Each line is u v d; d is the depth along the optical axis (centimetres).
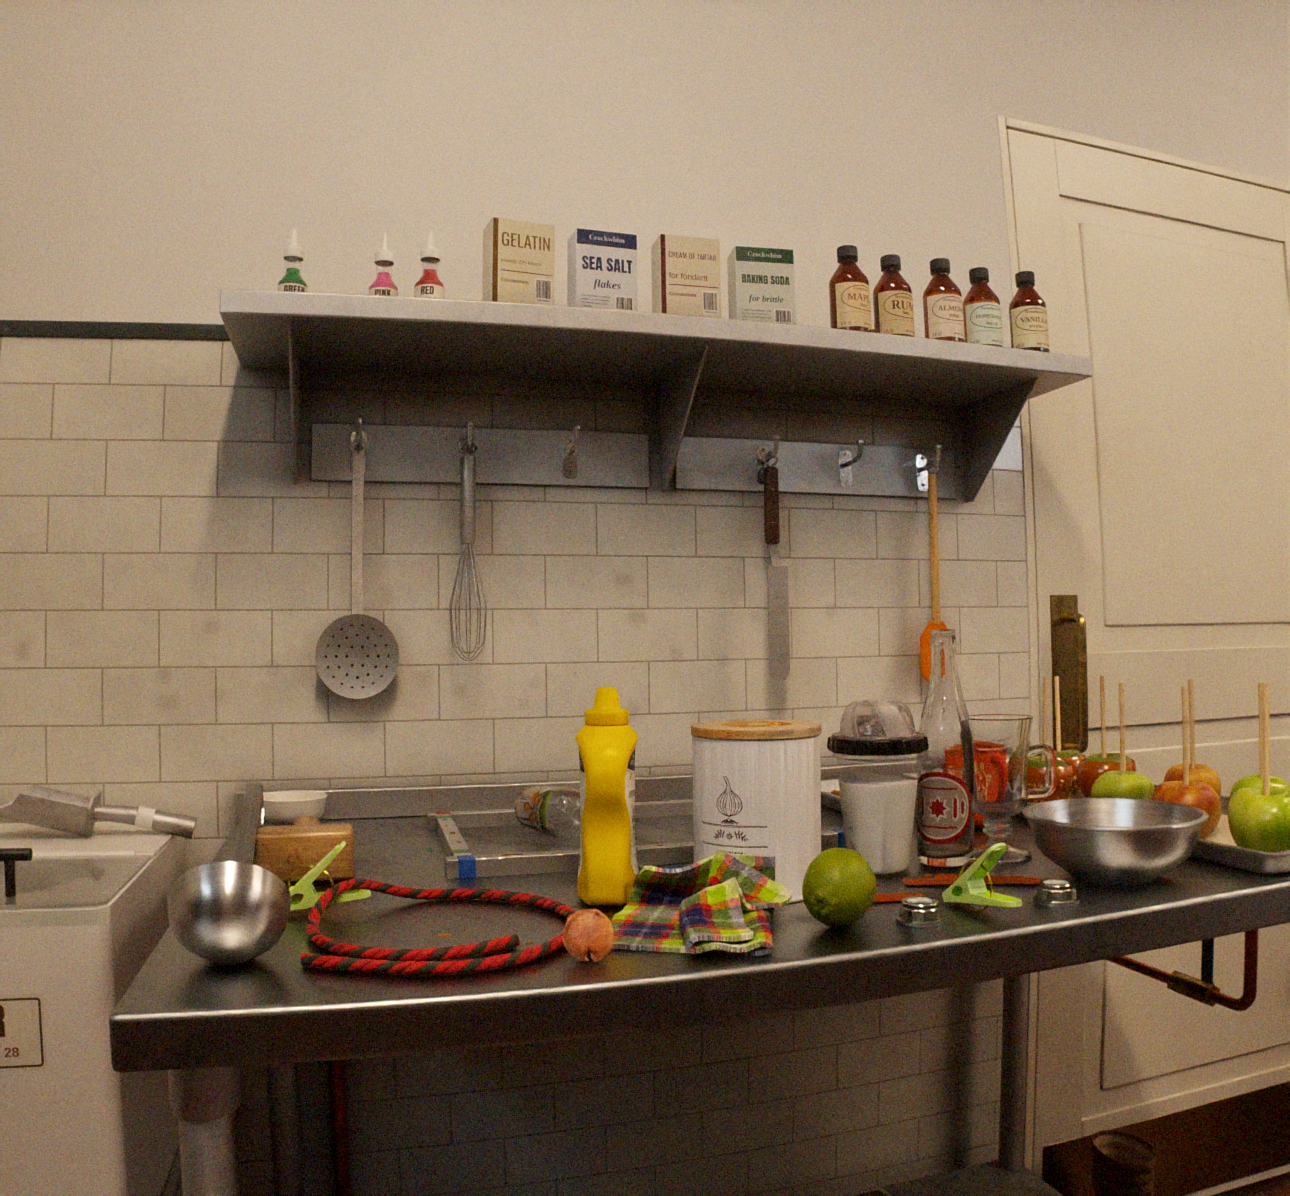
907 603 159.7
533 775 142.2
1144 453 175.2
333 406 137.1
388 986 66.5
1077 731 167.6
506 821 128.5
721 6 156.5
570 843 116.9
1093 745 169.5
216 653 131.3
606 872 87.3
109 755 126.7
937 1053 157.7
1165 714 173.5
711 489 151.0
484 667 141.1
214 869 68.2
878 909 84.9
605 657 145.9
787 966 71.4
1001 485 165.8
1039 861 100.2
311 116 137.8
